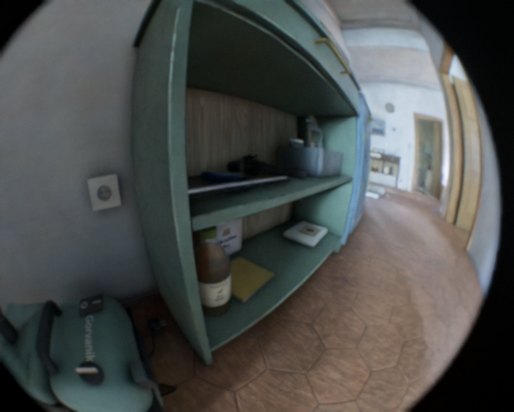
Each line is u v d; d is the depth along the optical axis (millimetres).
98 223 386
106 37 224
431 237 652
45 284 275
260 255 628
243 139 614
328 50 271
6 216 172
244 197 266
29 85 129
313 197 830
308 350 308
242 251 659
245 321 347
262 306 391
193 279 201
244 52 244
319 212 815
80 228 353
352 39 1234
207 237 317
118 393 85
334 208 740
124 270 460
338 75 323
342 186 686
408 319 246
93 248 386
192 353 327
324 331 356
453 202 676
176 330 397
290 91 443
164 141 156
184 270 189
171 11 106
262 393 209
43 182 257
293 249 655
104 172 371
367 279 520
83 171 332
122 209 425
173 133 145
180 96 137
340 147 650
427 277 362
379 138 3047
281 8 147
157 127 171
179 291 240
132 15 227
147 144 225
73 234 340
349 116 568
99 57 247
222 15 133
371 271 559
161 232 239
